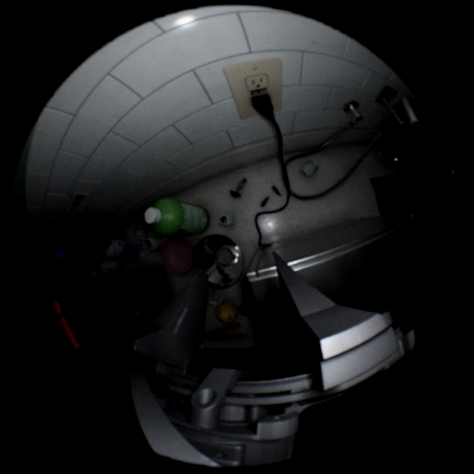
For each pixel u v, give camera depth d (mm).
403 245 110
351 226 234
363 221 233
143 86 82
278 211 393
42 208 109
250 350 1390
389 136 201
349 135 263
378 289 125
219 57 73
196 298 93
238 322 444
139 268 533
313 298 54
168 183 368
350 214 345
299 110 196
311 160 335
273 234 405
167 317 71
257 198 409
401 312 104
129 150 189
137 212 483
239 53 69
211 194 439
